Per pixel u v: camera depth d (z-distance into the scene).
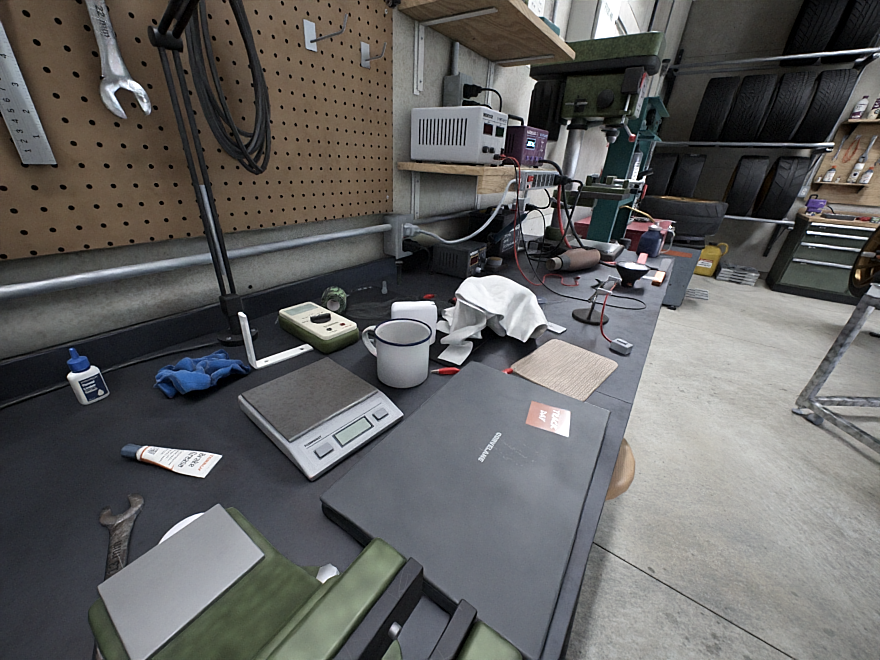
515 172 0.871
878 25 3.061
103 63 0.418
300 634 0.135
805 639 1.021
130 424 0.427
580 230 2.341
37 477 0.354
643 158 1.899
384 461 0.361
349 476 0.342
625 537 1.278
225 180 0.587
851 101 3.699
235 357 0.576
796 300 3.857
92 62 0.428
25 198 0.416
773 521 1.366
